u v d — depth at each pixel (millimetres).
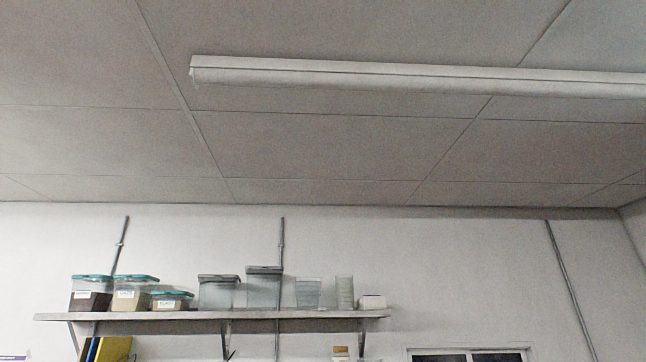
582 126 1380
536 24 914
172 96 1173
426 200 2147
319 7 858
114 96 1170
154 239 2020
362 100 1207
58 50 977
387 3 850
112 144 1465
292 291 1929
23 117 1276
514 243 2164
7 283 1849
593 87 1060
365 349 1810
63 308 1808
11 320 1764
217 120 1309
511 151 1567
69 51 981
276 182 1860
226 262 1983
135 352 1732
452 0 844
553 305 1990
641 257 2163
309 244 2069
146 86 1124
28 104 1204
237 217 2123
